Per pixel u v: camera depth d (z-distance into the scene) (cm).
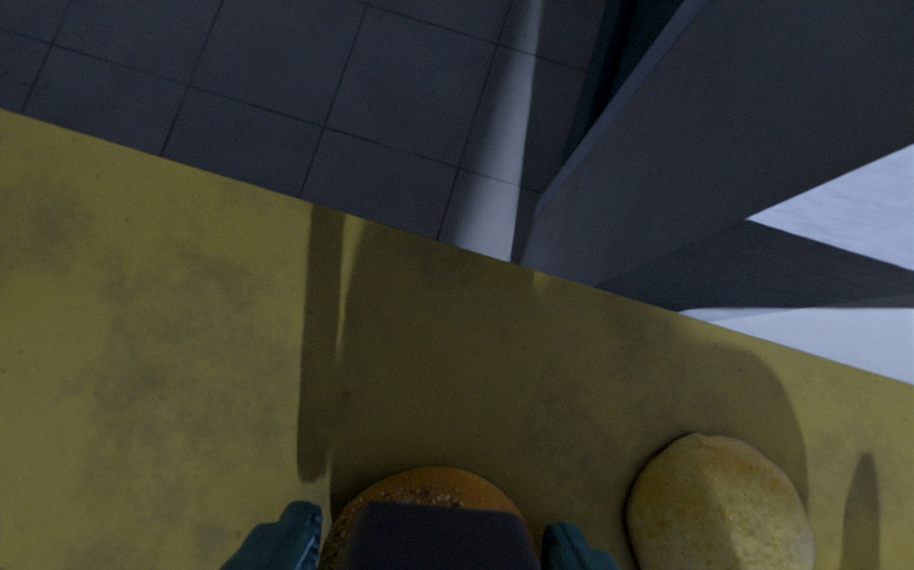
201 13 101.4
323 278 21.7
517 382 21.5
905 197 18.8
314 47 101.7
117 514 20.1
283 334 21.3
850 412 22.1
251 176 97.6
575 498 21.0
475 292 21.9
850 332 36.7
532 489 21.0
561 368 21.7
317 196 97.7
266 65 100.7
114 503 20.1
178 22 101.0
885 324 32.9
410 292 21.8
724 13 34.4
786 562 20.0
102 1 100.8
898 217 20.3
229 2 102.0
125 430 20.5
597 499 21.1
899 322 31.8
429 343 21.6
